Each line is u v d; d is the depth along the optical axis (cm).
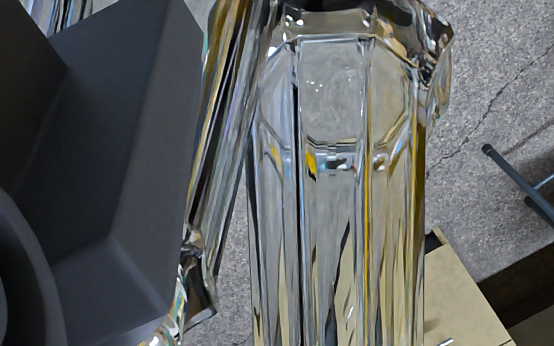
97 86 5.6
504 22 188.9
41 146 5.2
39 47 5.9
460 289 216.3
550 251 261.2
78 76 6.0
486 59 194.9
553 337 263.8
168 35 6.1
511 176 208.9
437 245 231.9
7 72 5.3
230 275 216.6
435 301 217.0
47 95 5.7
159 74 5.5
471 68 195.2
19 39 5.7
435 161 213.5
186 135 5.4
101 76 5.8
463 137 210.8
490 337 205.9
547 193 239.6
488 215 237.3
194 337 229.2
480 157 218.5
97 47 6.4
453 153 213.8
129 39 6.2
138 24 6.4
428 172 215.5
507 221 242.4
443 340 210.0
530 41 195.8
